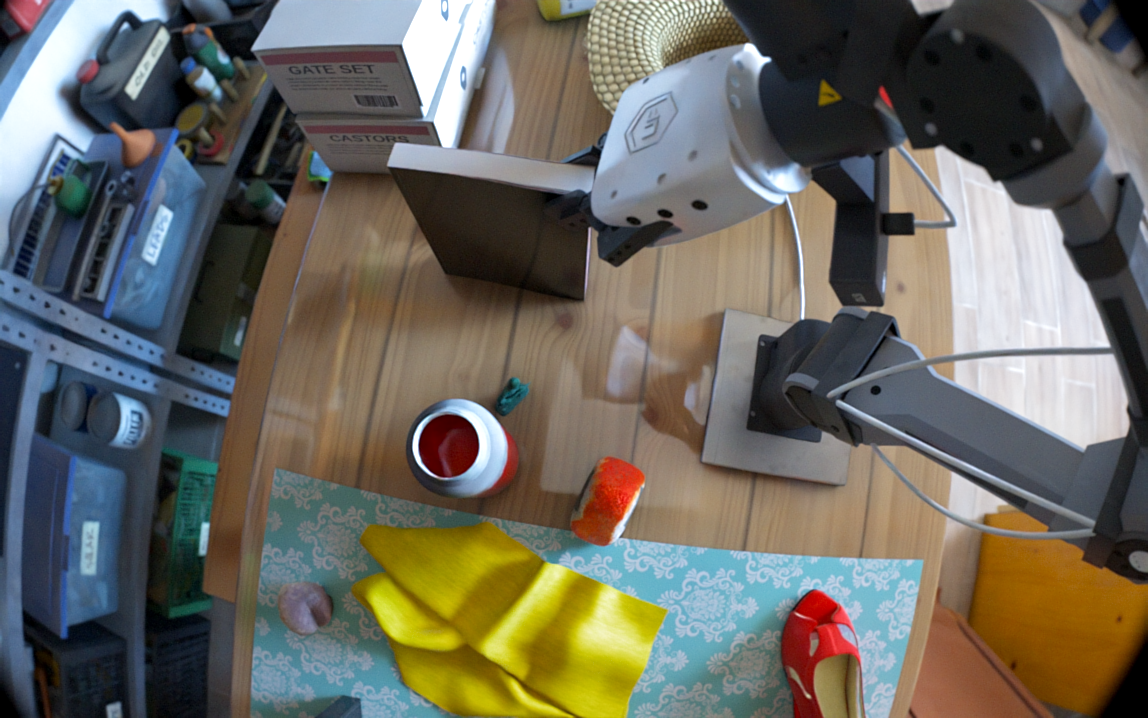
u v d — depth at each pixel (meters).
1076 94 0.131
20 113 0.720
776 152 0.256
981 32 0.124
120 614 0.861
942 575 1.189
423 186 0.405
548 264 0.500
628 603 0.503
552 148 0.621
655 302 0.575
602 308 0.575
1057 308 1.357
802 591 0.501
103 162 0.841
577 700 0.468
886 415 0.359
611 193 0.302
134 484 0.931
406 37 0.410
